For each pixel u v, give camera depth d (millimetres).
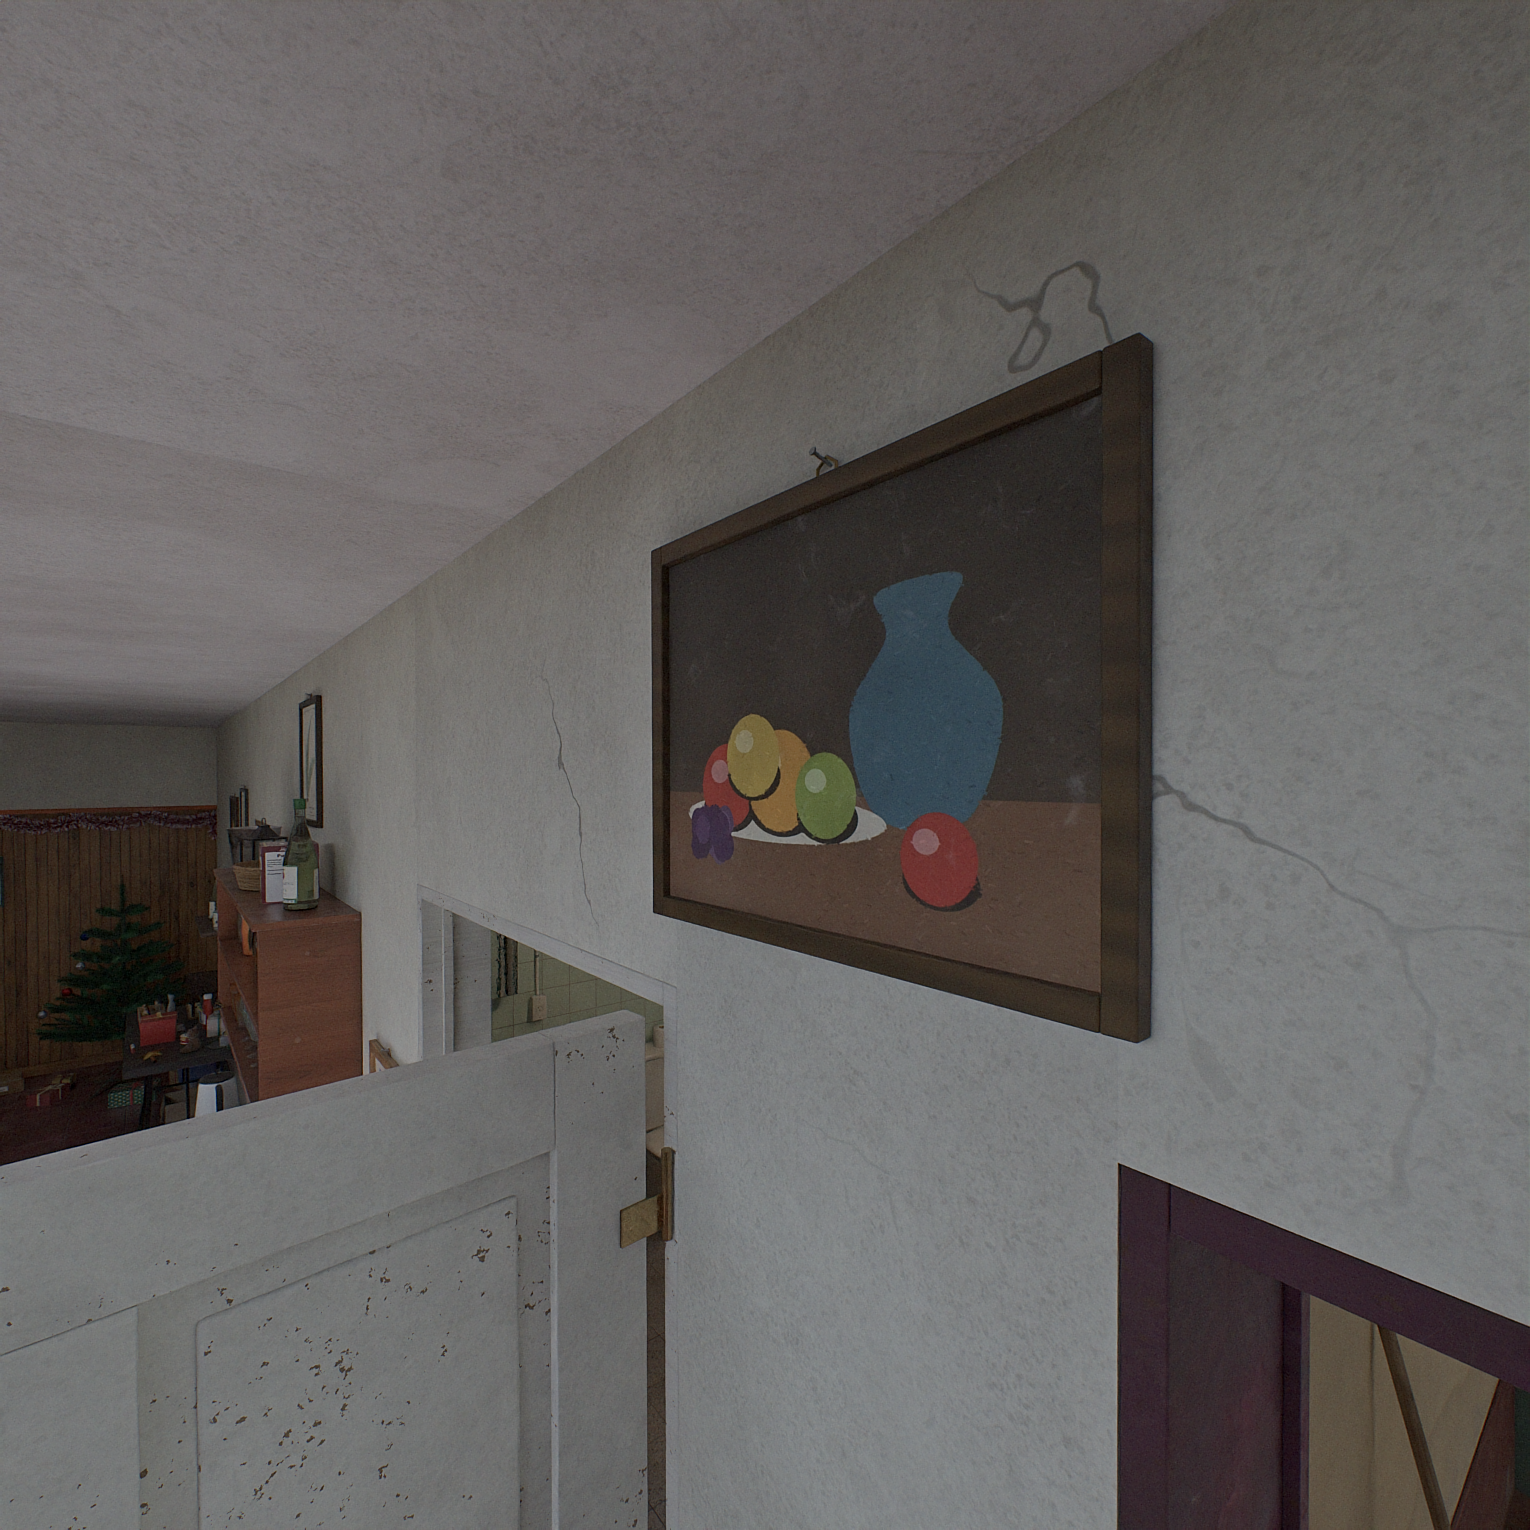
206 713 4879
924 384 559
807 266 603
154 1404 553
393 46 420
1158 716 432
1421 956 344
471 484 1053
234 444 923
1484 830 327
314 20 405
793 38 416
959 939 529
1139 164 437
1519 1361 321
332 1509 628
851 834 610
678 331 691
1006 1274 513
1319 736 373
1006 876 500
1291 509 381
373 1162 641
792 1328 686
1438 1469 1750
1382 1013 355
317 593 1679
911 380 569
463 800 1387
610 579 940
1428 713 341
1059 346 477
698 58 428
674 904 798
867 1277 613
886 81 442
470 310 659
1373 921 357
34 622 1983
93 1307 520
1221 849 408
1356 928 362
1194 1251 453
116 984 5349
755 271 609
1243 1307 503
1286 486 383
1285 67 381
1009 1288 512
